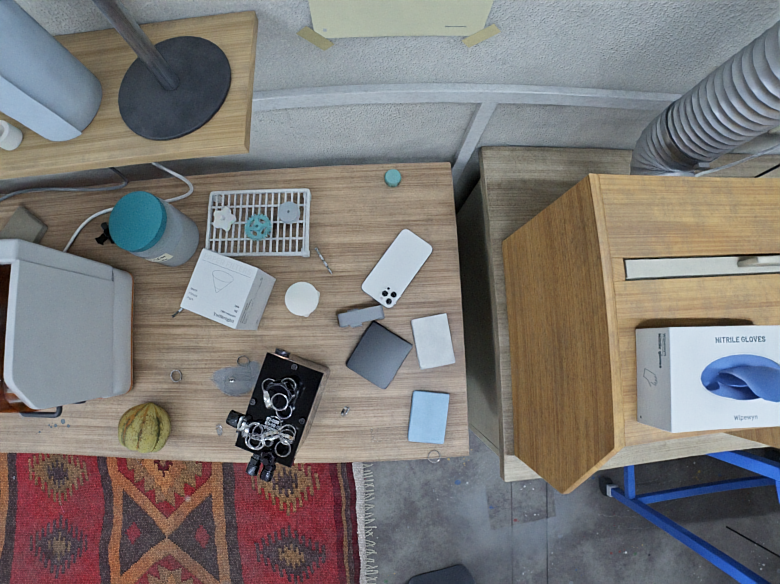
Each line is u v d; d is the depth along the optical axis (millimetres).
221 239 742
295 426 569
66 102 351
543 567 1356
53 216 780
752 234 414
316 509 1383
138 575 1333
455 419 728
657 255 409
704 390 334
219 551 1353
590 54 501
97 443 714
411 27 454
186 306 635
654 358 362
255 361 741
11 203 784
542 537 1373
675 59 500
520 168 775
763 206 419
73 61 350
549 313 548
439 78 567
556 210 511
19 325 462
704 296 403
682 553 1360
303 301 710
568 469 483
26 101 318
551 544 1369
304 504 1385
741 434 629
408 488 1402
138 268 765
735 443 698
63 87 340
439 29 458
